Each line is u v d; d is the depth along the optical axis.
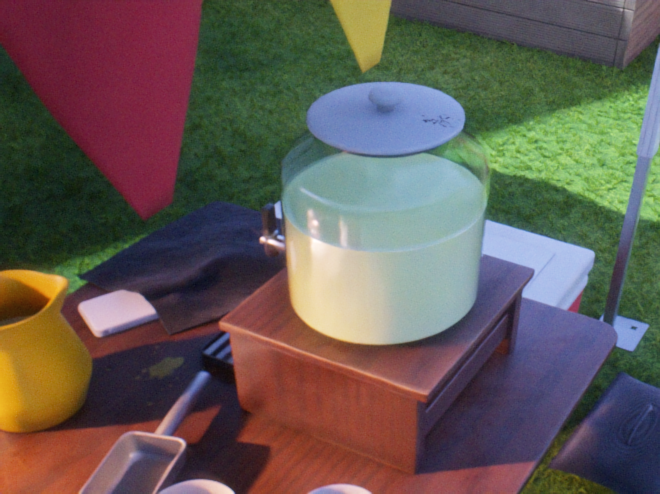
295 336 0.998
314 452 1.051
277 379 1.031
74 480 0.999
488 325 1.037
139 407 1.088
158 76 0.529
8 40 0.433
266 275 1.287
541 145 2.847
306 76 3.128
